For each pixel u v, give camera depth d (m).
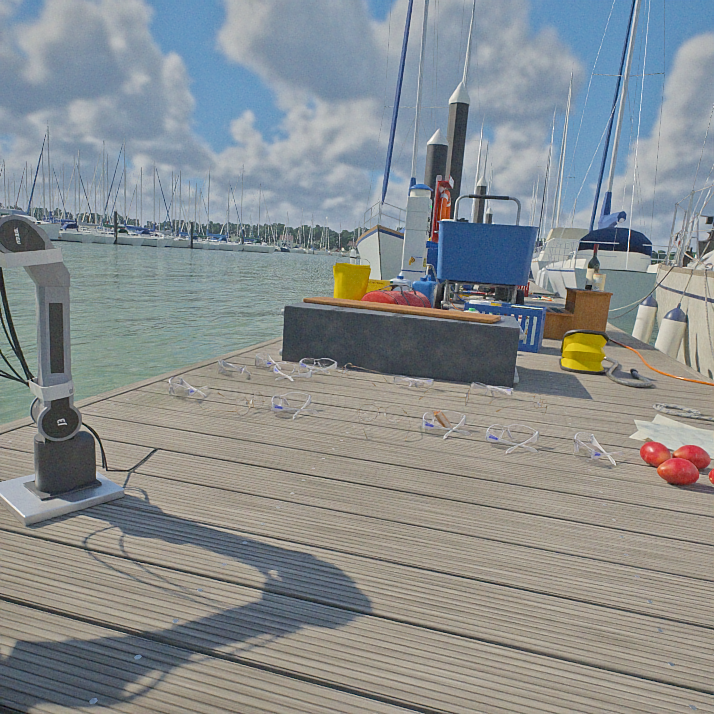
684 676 0.608
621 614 0.711
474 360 2.000
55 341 0.852
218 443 1.216
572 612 0.708
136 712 0.510
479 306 2.924
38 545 0.769
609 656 0.631
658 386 2.216
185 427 1.304
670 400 1.981
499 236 3.499
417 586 0.739
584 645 0.647
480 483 1.102
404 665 0.594
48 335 0.845
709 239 7.321
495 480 1.125
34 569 0.714
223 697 0.534
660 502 1.074
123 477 1.008
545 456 1.291
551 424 1.568
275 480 1.045
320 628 0.642
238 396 1.609
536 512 0.990
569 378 2.254
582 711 0.549
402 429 1.419
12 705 0.508
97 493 0.903
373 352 2.081
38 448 0.874
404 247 5.230
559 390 2.007
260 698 0.536
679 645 0.659
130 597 0.672
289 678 0.564
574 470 1.214
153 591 0.687
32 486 0.902
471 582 0.757
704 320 3.397
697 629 0.692
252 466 1.104
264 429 1.332
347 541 0.842
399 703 0.548
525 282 3.537
